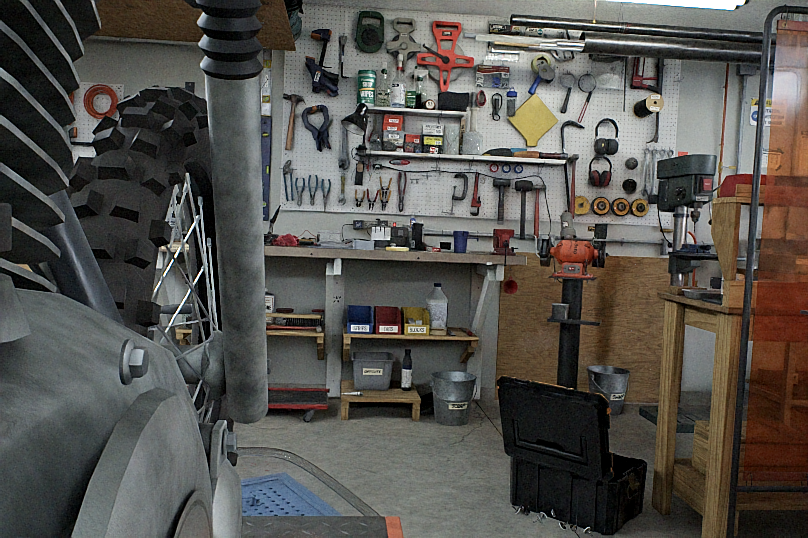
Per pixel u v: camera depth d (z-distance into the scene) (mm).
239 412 885
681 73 4355
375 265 4256
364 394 3891
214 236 1106
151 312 608
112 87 4017
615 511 2497
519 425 2591
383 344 4295
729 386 2285
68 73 352
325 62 4122
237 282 784
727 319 2294
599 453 2401
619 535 2504
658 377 4465
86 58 4016
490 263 3681
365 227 4202
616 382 4122
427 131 4082
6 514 156
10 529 156
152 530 165
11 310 184
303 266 4215
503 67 4181
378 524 1347
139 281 616
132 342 195
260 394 882
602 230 3833
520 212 4294
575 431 2438
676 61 4322
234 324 815
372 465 3124
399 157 4201
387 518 1375
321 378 4273
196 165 919
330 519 1361
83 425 193
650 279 4415
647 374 4457
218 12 636
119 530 152
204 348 872
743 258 3899
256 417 894
